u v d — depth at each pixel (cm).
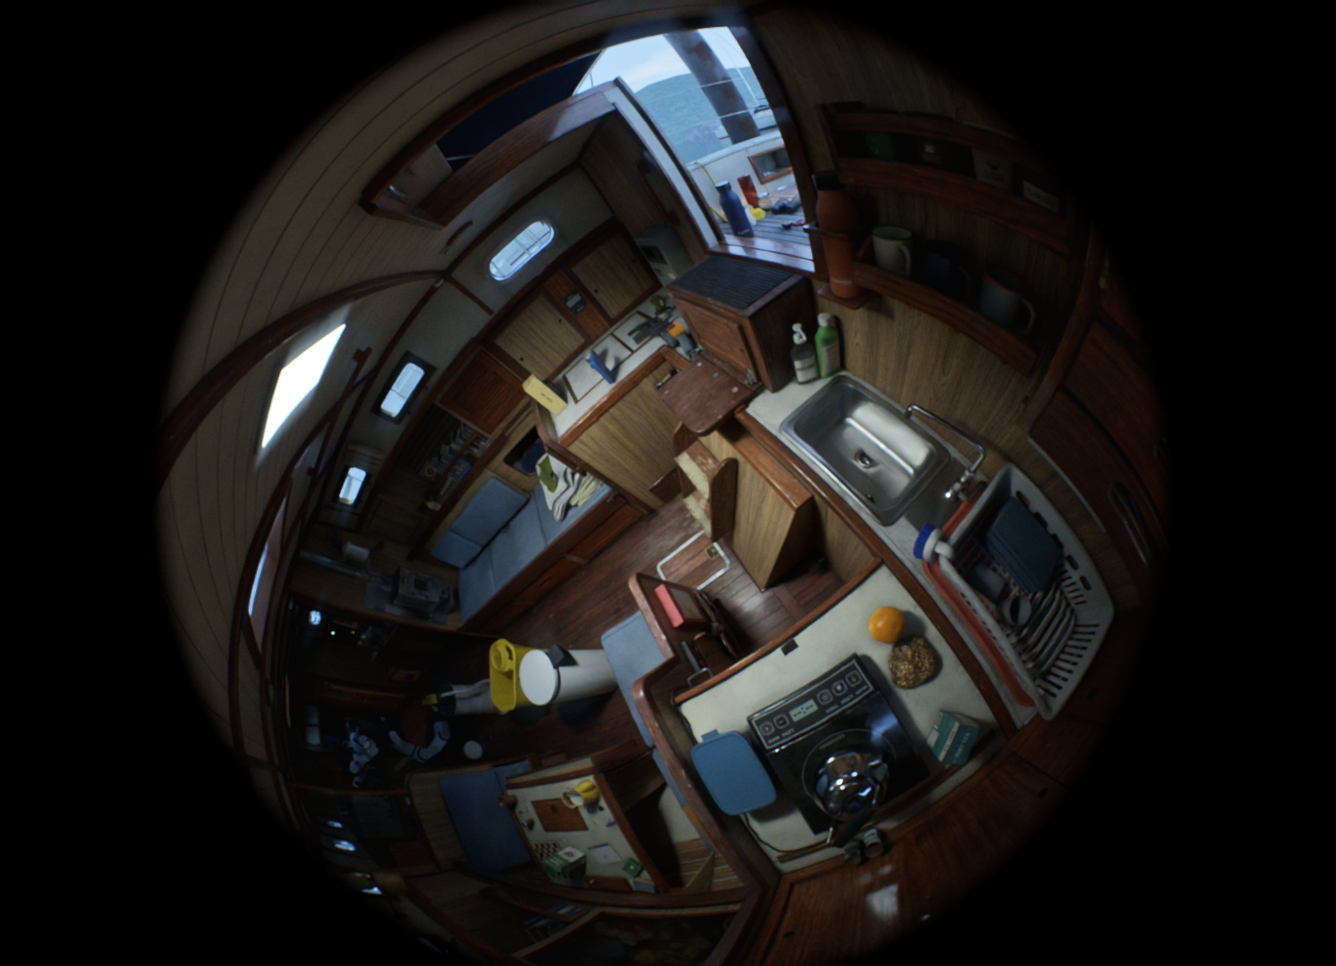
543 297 136.2
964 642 38.7
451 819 79.4
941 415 54.1
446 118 10.7
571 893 37.8
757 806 39.0
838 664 50.0
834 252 40.3
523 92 38.6
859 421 84.8
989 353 30.7
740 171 103.6
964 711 31.9
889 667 46.0
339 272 22.9
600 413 135.0
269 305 9.8
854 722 41.3
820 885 20.0
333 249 16.4
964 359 37.6
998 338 21.1
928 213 22.3
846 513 65.0
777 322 70.4
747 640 146.3
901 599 51.3
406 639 214.4
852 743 38.9
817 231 38.1
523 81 10.8
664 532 200.5
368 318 57.3
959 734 25.1
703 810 41.6
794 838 35.0
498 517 206.2
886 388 68.7
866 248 34.0
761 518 114.2
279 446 35.0
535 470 224.6
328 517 139.8
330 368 50.4
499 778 121.1
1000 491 41.8
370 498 157.2
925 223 24.4
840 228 34.9
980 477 49.1
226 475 12.4
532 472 228.9
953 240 22.3
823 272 55.8
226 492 13.1
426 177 31.3
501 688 170.6
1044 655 22.2
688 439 135.7
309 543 118.7
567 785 84.9
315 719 199.7
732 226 91.7
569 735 166.0
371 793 54.2
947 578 45.3
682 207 75.3
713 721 59.6
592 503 182.4
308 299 18.8
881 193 26.4
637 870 53.5
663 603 107.3
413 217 28.3
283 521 54.3
